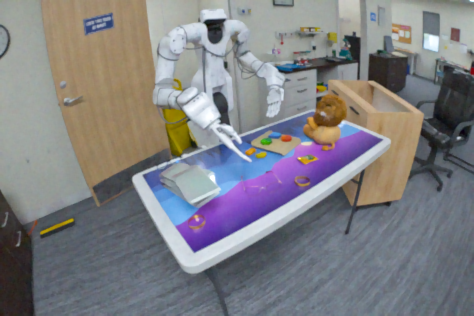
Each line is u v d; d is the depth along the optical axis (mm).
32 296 1162
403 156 1476
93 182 1954
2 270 914
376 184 1599
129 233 1780
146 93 2089
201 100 875
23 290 1046
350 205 1850
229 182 1010
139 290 1338
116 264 1513
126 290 1330
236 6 2285
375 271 1290
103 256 1570
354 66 3107
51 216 1947
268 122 2984
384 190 1627
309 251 1530
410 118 1330
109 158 2015
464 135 1627
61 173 1958
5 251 1051
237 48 1433
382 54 3744
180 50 1081
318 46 3154
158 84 1156
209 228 802
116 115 1946
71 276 1380
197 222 829
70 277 1371
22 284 1074
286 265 1459
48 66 1544
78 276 1388
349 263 1390
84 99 1686
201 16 1096
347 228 1579
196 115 883
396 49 5983
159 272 1467
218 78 1335
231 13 2303
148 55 1968
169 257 1578
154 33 4440
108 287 1338
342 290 1231
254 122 3051
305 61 2835
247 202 899
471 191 1677
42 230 1751
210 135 1485
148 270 1479
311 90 2777
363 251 1448
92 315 1135
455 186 1794
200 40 1148
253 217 831
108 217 1943
